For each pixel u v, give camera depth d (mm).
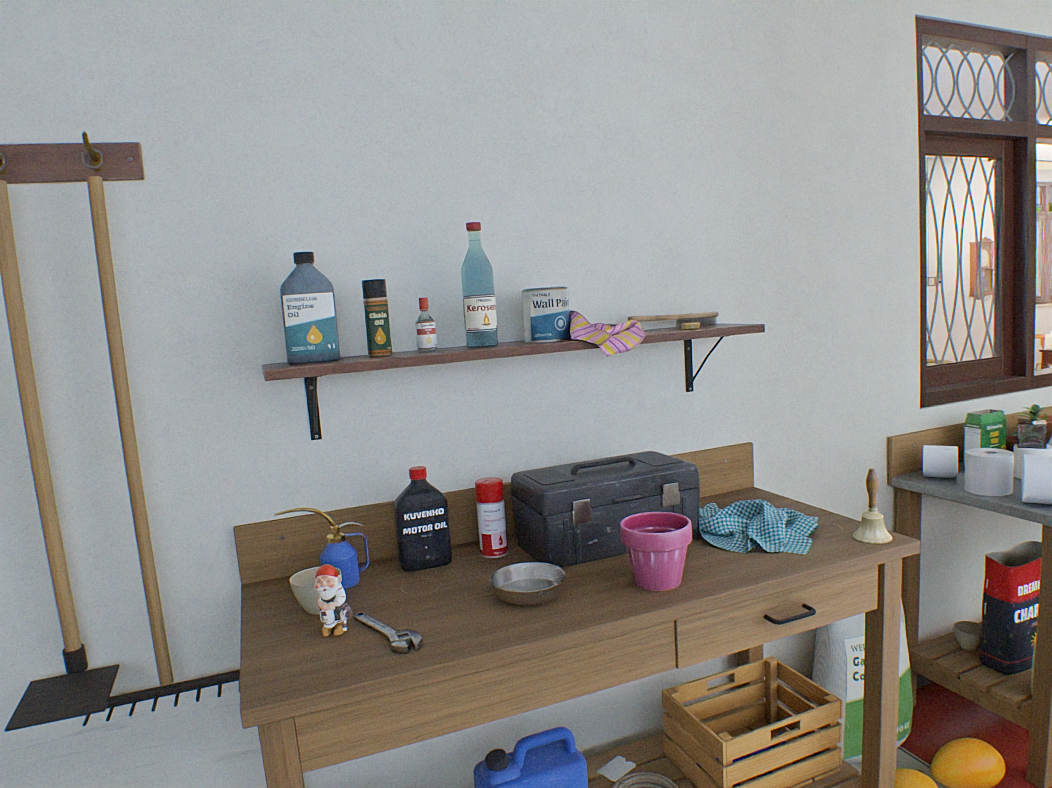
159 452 1492
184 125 1447
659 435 1941
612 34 1774
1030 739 1904
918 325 2261
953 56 4442
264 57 1489
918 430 2307
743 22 1911
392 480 1683
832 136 2059
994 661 2106
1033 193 2434
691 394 1965
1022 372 2520
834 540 1576
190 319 1489
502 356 1541
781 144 1995
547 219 1760
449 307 1692
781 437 2097
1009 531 2539
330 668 1160
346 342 1613
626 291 1860
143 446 1480
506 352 1543
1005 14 2283
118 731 1513
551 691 1272
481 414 1748
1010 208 2470
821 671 2062
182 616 1540
